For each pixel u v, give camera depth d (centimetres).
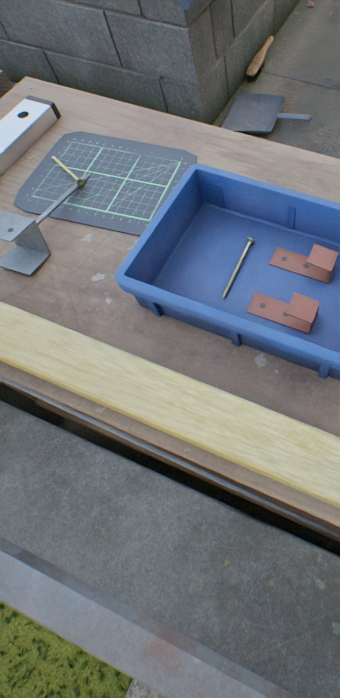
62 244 43.6
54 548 52.9
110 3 134.4
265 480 31.8
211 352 37.3
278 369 36.4
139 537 53.5
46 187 47.6
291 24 209.7
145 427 33.9
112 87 164.9
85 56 156.9
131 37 142.0
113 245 43.5
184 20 129.5
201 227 44.2
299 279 40.7
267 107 173.5
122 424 34.1
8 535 53.7
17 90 57.4
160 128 53.1
